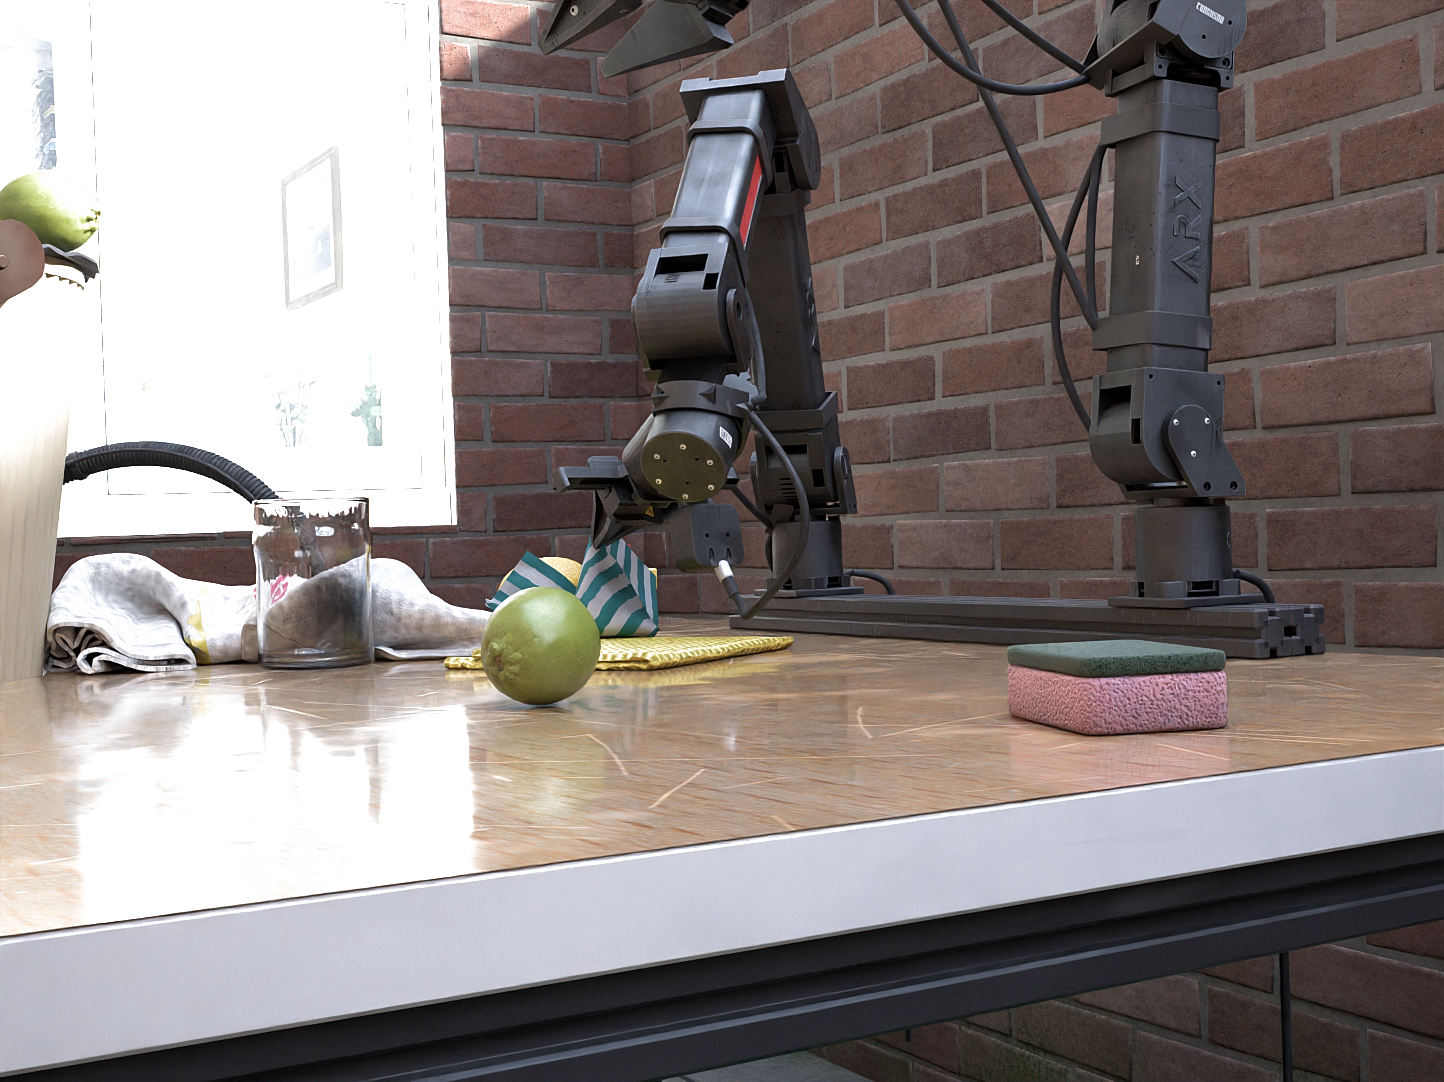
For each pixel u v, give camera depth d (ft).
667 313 4.092
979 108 7.528
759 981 1.761
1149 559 3.795
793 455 4.995
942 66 7.733
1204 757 2.161
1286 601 6.163
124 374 9.096
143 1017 1.441
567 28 3.645
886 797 1.934
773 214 4.745
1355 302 5.864
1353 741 2.259
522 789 2.096
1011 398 7.421
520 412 9.984
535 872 1.610
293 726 2.922
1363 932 2.180
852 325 8.413
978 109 7.533
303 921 1.506
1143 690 2.412
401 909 1.548
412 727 2.840
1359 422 5.873
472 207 9.857
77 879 1.619
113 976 1.430
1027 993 1.925
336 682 3.821
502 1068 1.629
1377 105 5.765
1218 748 2.239
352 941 1.527
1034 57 7.211
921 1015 1.856
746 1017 1.759
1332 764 2.111
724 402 4.127
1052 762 2.165
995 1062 7.650
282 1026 1.498
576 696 3.284
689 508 4.288
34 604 4.271
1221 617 3.623
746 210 4.363
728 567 4.302
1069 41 7.028
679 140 9.814
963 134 7.624
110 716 3.217
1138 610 3.831
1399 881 2.251
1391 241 5.727
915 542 8.024
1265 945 2.099
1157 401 3.701
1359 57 5.818
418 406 9.863
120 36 9.106
